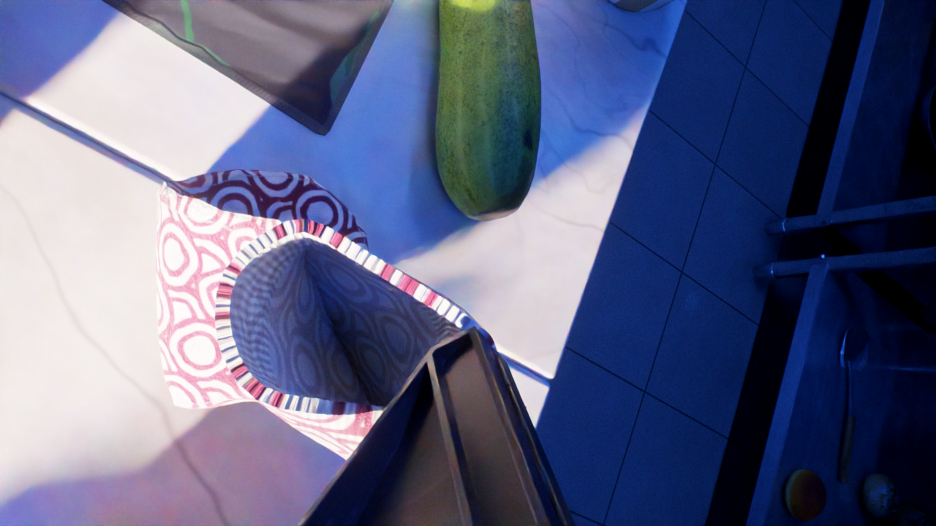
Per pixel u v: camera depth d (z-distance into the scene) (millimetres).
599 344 1424
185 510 242
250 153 262
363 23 288
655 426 1486
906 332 1640
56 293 227
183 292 220
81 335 230
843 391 1500
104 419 232
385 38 294
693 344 1561
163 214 219
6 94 226
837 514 1460
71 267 230
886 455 1565
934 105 1809
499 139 265
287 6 272
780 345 1714
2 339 219
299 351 178
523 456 102
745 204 1683
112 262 236
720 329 1609
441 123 277
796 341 1475
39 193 227
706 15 1659
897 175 1704
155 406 240
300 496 263
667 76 1577
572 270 336
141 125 244
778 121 1770
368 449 123
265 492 256
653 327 1503
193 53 253
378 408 137
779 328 1716
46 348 225
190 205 209
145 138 244
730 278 1638
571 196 339
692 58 1623
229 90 260
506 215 285
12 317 221
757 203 1706
